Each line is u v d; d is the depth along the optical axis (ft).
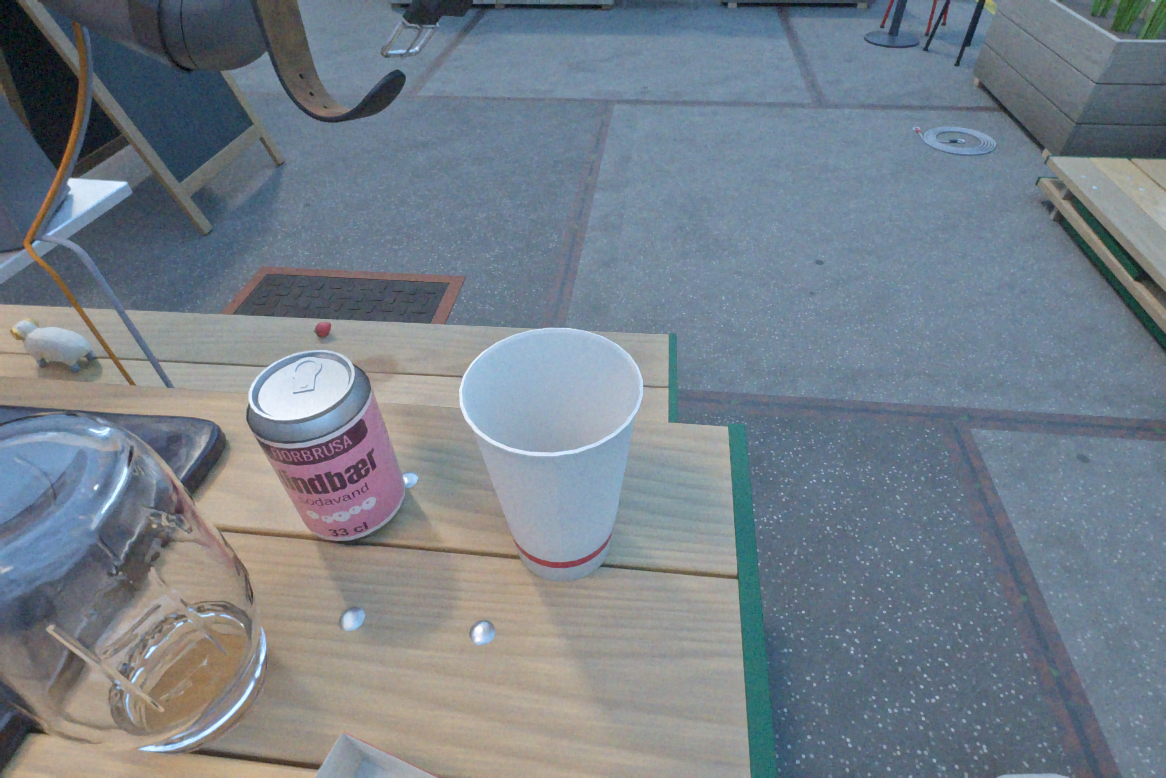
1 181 2.036
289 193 7.942
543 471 0.950
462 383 1.020
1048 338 5.613
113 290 6.468
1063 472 4.542
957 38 11.966
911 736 3.319
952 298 6.069
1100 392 5.115
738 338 5.704
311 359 1.186
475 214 7.453
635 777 1.001
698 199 7.604
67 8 1.621
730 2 13.842
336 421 1.100
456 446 1.511
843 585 3.945
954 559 4.059
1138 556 4.047
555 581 1.250
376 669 1.133
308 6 14.784
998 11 9.623
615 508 1.165
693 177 8.026
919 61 11.061
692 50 11.779
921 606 3.835
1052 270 6.372
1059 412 4.966
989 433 4.824
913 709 3.415
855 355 5.503
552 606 1.212
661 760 1.018
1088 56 7.468
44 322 3.537
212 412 1.611
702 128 9.144
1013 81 9.049
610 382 1.132
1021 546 4.117
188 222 7.460
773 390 5.211
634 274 6.478
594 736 1.046
